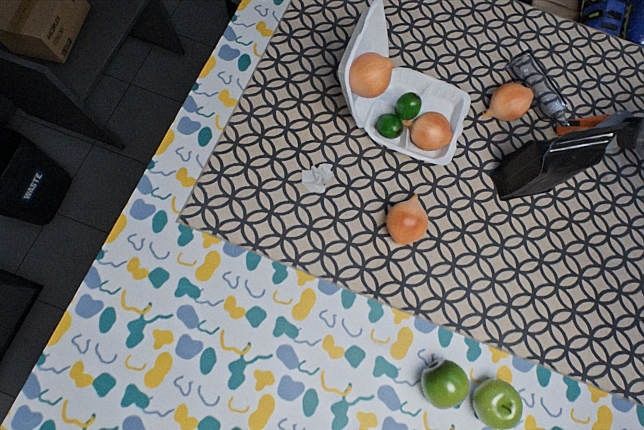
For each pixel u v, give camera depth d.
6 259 1.405
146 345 0.692
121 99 1.609
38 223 1.407
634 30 1.241
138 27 1.607
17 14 1.185
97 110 1.588
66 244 1.435
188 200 0.769
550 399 0.718
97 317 0.699
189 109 0.824
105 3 1.359
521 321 0.752
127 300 0.711
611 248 0.807
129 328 0.698
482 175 0.831
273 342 0.709
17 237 1.429
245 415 0.674
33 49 1.236
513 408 0.645
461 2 0.954
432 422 0.692
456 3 0.952
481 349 0.733
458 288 0.761
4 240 1.423
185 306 0.715
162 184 0.775
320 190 0.780
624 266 0.798
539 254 0.792
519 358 0.734
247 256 0.748
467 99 0.837
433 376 0.651
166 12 1.466
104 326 0.696
